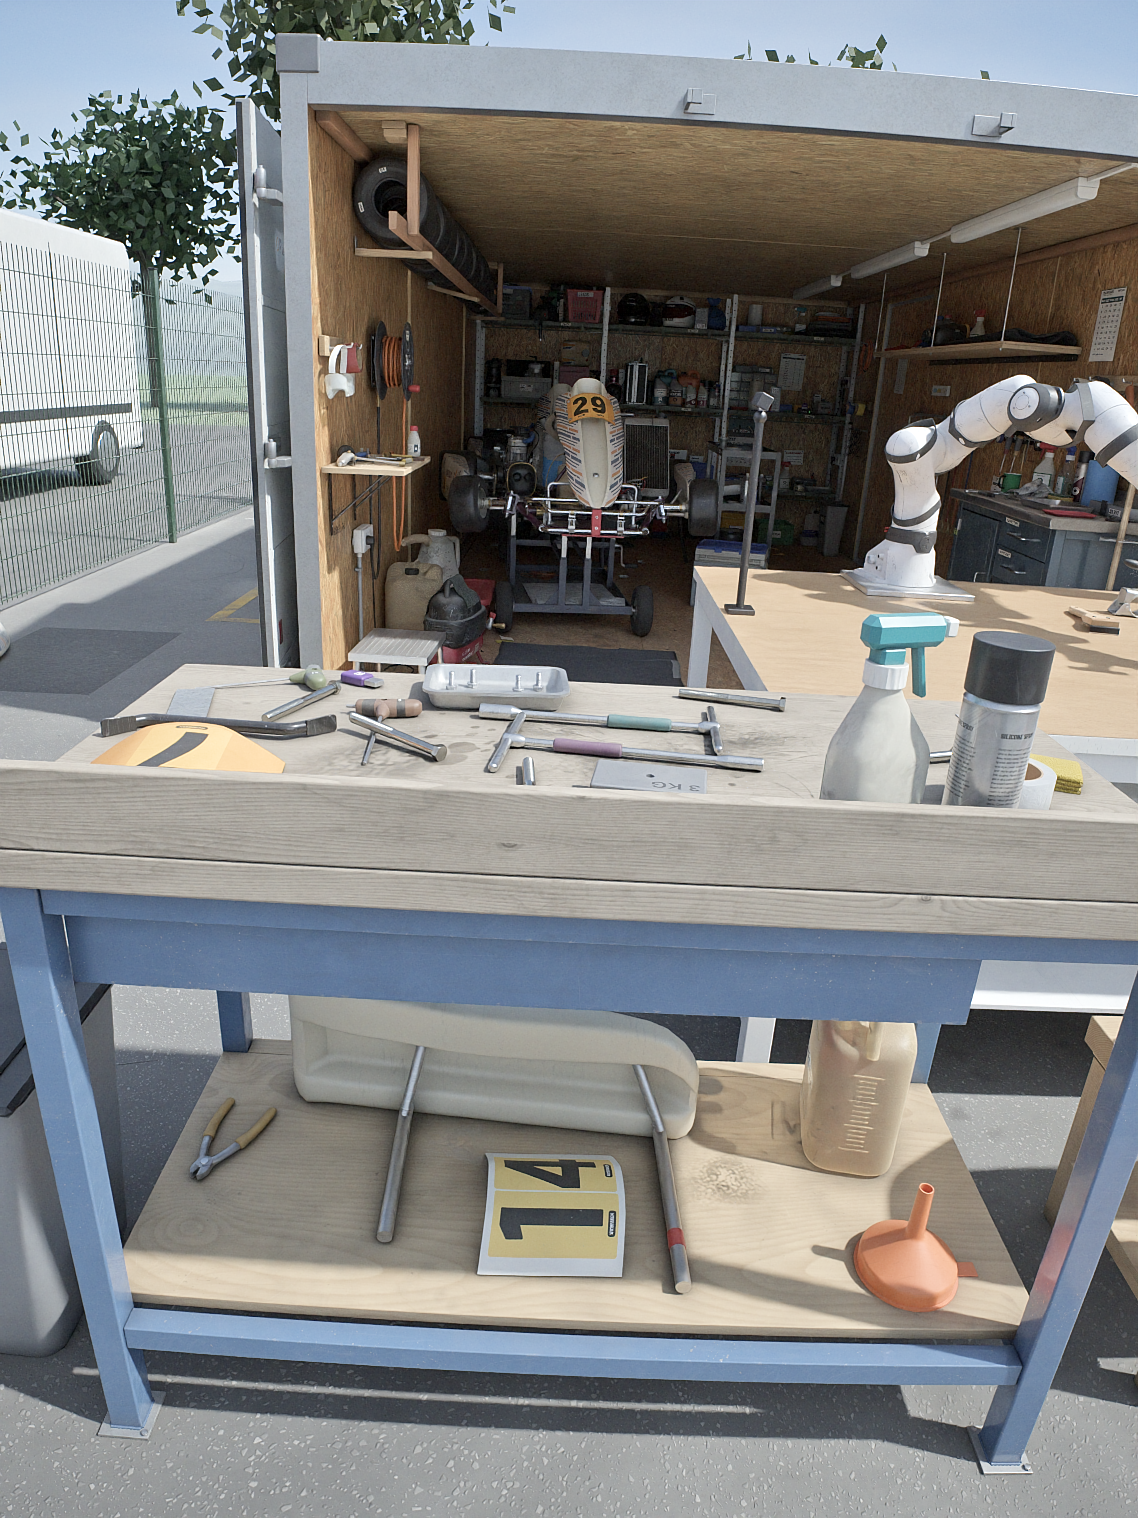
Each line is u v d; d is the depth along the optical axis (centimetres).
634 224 477.1
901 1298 116.4
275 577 326.7
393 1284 116.9
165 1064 181.8
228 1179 131.0
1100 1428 121.9
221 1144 136.9
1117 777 150.7
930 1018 97.4
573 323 770.9
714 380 823.8
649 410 834.0
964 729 86.0
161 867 85.7
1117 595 263.0
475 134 310.8
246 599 546.0
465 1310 114.1
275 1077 150.9
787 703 136.2
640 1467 116.3
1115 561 349.0
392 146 331.9
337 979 96.6
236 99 267.6
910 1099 152.7
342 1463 114.9
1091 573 363.3
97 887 86.5
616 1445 118.9
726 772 110.8
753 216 435.6
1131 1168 99.3
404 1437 118.5
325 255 305.3
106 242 990.6
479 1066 145.8
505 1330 133.6
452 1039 136.6
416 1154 137.4
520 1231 121.8
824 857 84.4
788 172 341.6
